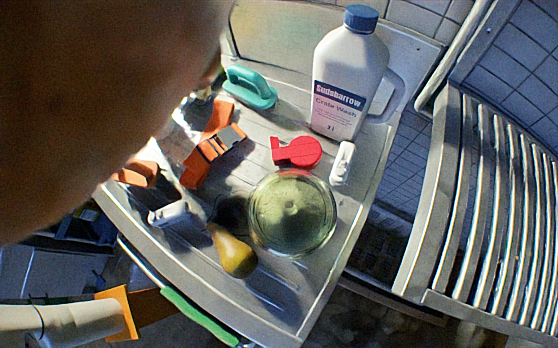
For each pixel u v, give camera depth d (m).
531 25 0.124
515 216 0.195
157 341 0.945
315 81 0.294
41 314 0.148
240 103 0.480
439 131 0.269
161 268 0.344
